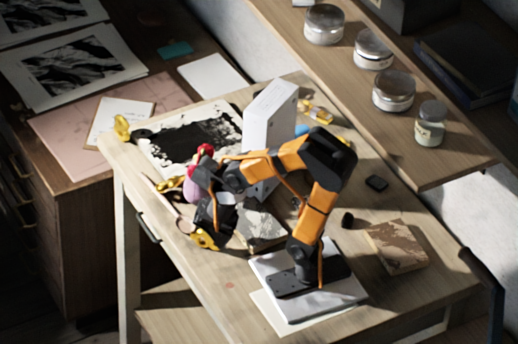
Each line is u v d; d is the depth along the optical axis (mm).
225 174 3188
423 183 3031
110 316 4359
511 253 3286
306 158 3026
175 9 4492
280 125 3430
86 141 4012
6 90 4172
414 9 2933
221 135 3673
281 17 3440
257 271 3343
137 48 4340
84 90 4180
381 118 3180
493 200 3284
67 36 4365
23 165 4101
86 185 3897
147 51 4331
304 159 3031
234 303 3280
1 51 4305
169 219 3471
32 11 4450
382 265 3385
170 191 3543
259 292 3307
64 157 3966
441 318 3458
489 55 2851
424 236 3462
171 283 4178
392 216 3508
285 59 4039
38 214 4139
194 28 4424
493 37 2970
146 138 3654
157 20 4399
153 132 3672
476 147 3121
